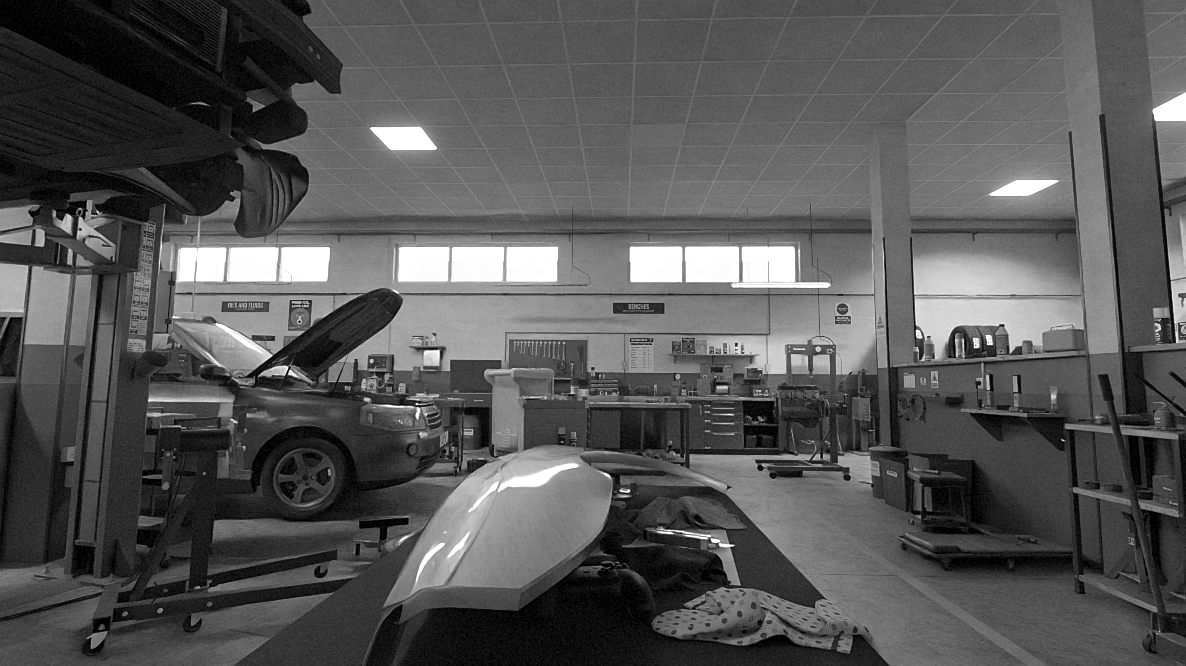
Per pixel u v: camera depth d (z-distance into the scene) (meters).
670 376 9.628
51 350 3.406
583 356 9.695
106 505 3.023
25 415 3.374
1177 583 2.577
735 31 4.588
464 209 9.386
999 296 9.509
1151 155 3.221
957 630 2.511
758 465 7.198
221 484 4.324
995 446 4.302
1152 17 4.326
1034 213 9.262
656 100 5.721
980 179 7.778
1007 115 5.939
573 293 9.786
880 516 4.723
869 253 9.680
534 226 9.995
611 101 5.752
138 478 3.188
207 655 2.212
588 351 9.734
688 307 9.730
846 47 4.776
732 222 9.841
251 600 2.505
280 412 4.386
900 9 4.289
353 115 6.102
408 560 0.617
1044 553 3.364
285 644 0.622
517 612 0.718
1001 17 4.362
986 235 9.619
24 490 3.328
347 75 5.301
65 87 1.398
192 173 2.221
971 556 3.332
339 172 7.772
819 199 8.700
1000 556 3.333
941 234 9.656
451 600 0.503
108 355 3.136
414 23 4.516
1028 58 4.892
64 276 3.449
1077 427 2.986
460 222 10.064
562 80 5.359
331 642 0.628
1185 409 2.837
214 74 1.594
